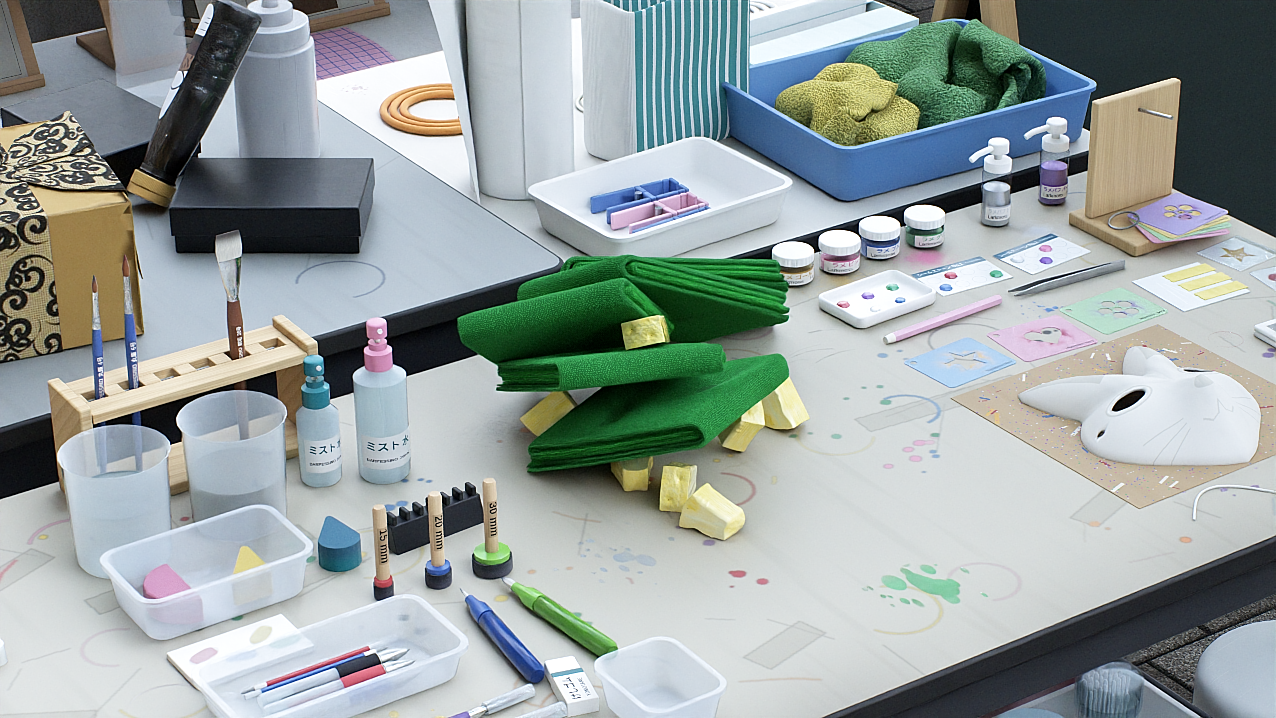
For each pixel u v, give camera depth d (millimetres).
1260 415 2304
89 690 1977
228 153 2709
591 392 2358
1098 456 2252
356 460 2261
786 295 2516
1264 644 2989
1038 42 3039
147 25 4350
